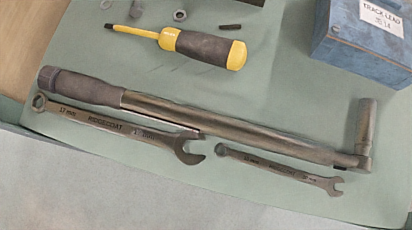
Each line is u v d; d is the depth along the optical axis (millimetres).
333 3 286
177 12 353
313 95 334
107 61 343
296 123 327
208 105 331
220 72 340
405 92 337
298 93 335
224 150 320
